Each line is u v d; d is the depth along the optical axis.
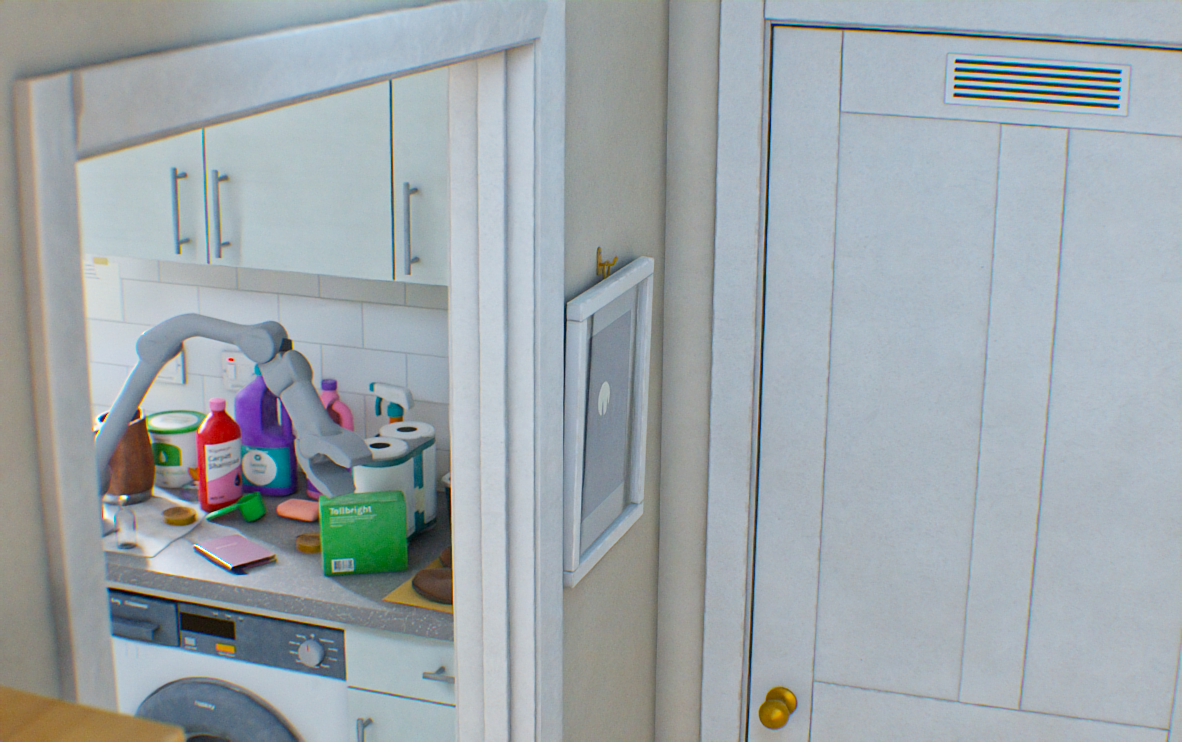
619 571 2.438
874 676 2.555
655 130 2.392
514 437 2.072
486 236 2.005
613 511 2.354
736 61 2.369
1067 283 2.318
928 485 2.454
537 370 2.046
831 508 2.510
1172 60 2.194
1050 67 2.245
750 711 2.632
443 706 3.196
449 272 2.051
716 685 2.621
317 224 3.311
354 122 3.231
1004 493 2.416
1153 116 2.221
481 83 1.960
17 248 1.122
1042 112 2.267
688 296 2.495
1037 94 2.260
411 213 3.240
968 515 2.446
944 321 2.387
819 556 2.533
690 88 2.416
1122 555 2.386
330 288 3.707
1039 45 2.246
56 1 1.131
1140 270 2.281
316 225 3.312
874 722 2.570
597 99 2.159
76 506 1.188
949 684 2.520
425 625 3.116
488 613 2.133
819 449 2.489
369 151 3.236
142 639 3.427
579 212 2.139
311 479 3.205
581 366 2.119
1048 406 2.368
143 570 3.296
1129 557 2.384
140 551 3.376
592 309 2.131
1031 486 2.401
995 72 2.271
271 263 3.366
